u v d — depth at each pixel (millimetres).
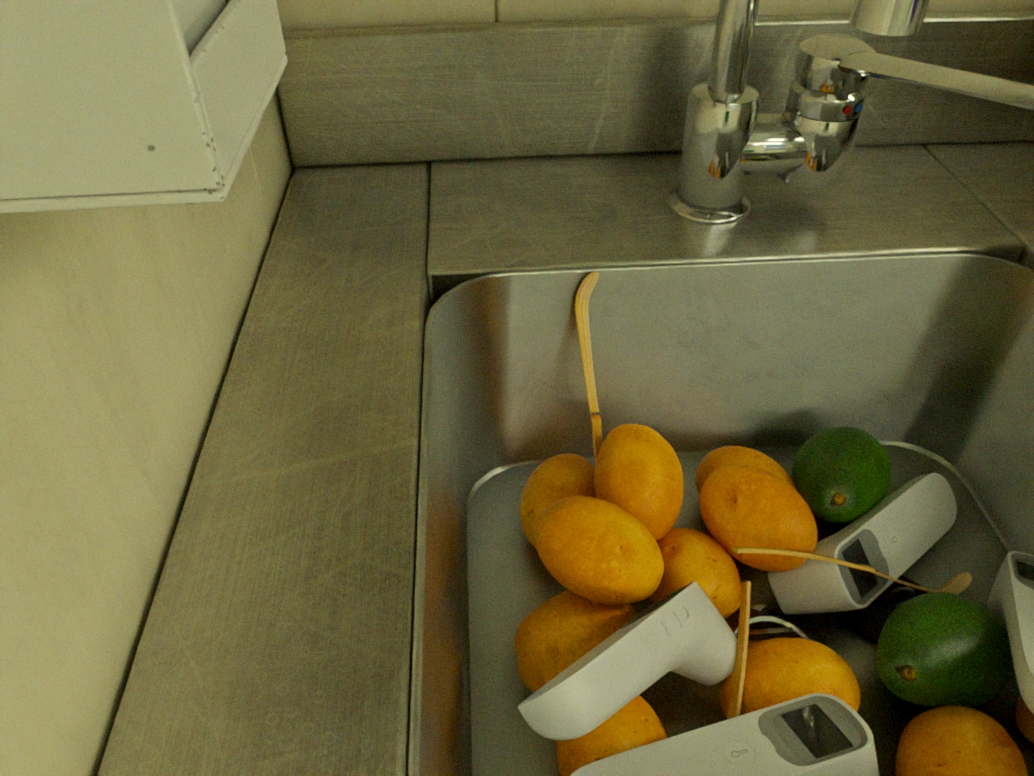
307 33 508
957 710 371
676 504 433
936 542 495
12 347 221
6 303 219
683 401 528
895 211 509
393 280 454
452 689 358
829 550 431
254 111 192
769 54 533
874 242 481
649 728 364
